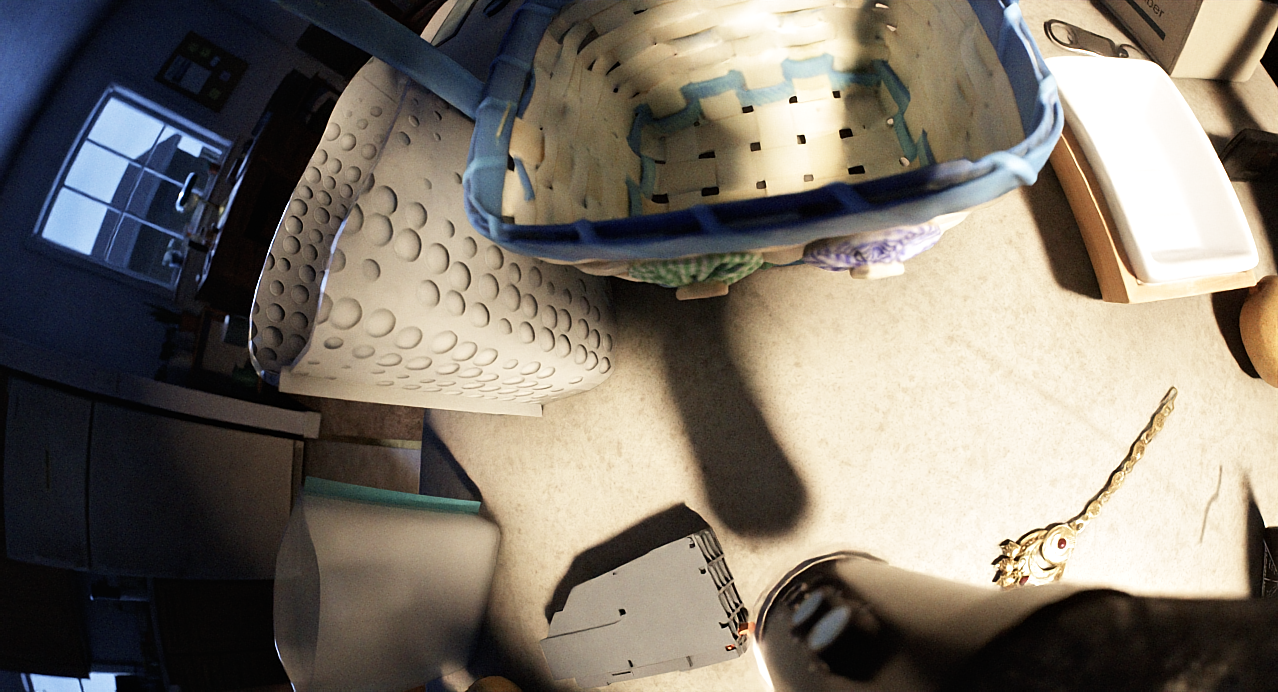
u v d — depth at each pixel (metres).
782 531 0.174
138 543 0.926
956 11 0.094
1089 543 0.108
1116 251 0.098
